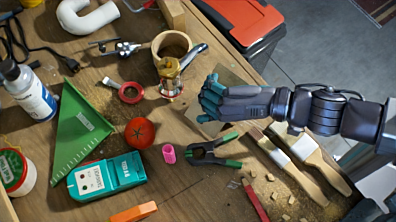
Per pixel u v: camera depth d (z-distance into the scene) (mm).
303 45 1916
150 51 816
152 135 679
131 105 755
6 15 859
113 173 663
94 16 808
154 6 877
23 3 869
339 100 561
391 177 1329
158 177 687
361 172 1101
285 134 710
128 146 715
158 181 683
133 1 886
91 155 706
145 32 841
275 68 1848
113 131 729
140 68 796
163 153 644
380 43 1932
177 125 735
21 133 726
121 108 752
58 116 744
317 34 1951
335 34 1954
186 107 753
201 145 697
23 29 853
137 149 712
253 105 606
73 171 660
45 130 729
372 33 1964
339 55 1889
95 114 731
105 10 814
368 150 1013
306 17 2006
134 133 672
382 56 1891
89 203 662
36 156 703
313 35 1948
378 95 1779
